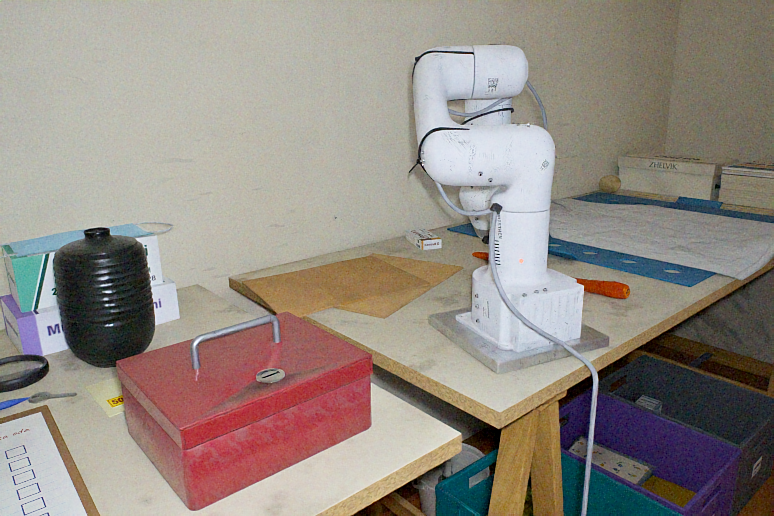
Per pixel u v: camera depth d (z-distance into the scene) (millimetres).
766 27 1935
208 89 1065
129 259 747
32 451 594
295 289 1045
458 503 1269
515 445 822
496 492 848
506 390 707
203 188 1096
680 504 1452
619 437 1674
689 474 1536
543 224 784
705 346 2036
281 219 1219
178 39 1014
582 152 1896
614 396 1685
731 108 2062
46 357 815
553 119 1760
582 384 2179
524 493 830
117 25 947
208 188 1103
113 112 970
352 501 534
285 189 1211
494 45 902
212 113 1079
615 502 1331
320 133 1239
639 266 1148
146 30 977
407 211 1446
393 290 1032
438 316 893
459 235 1424
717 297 1036
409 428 633
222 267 1153
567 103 1791
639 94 2059
